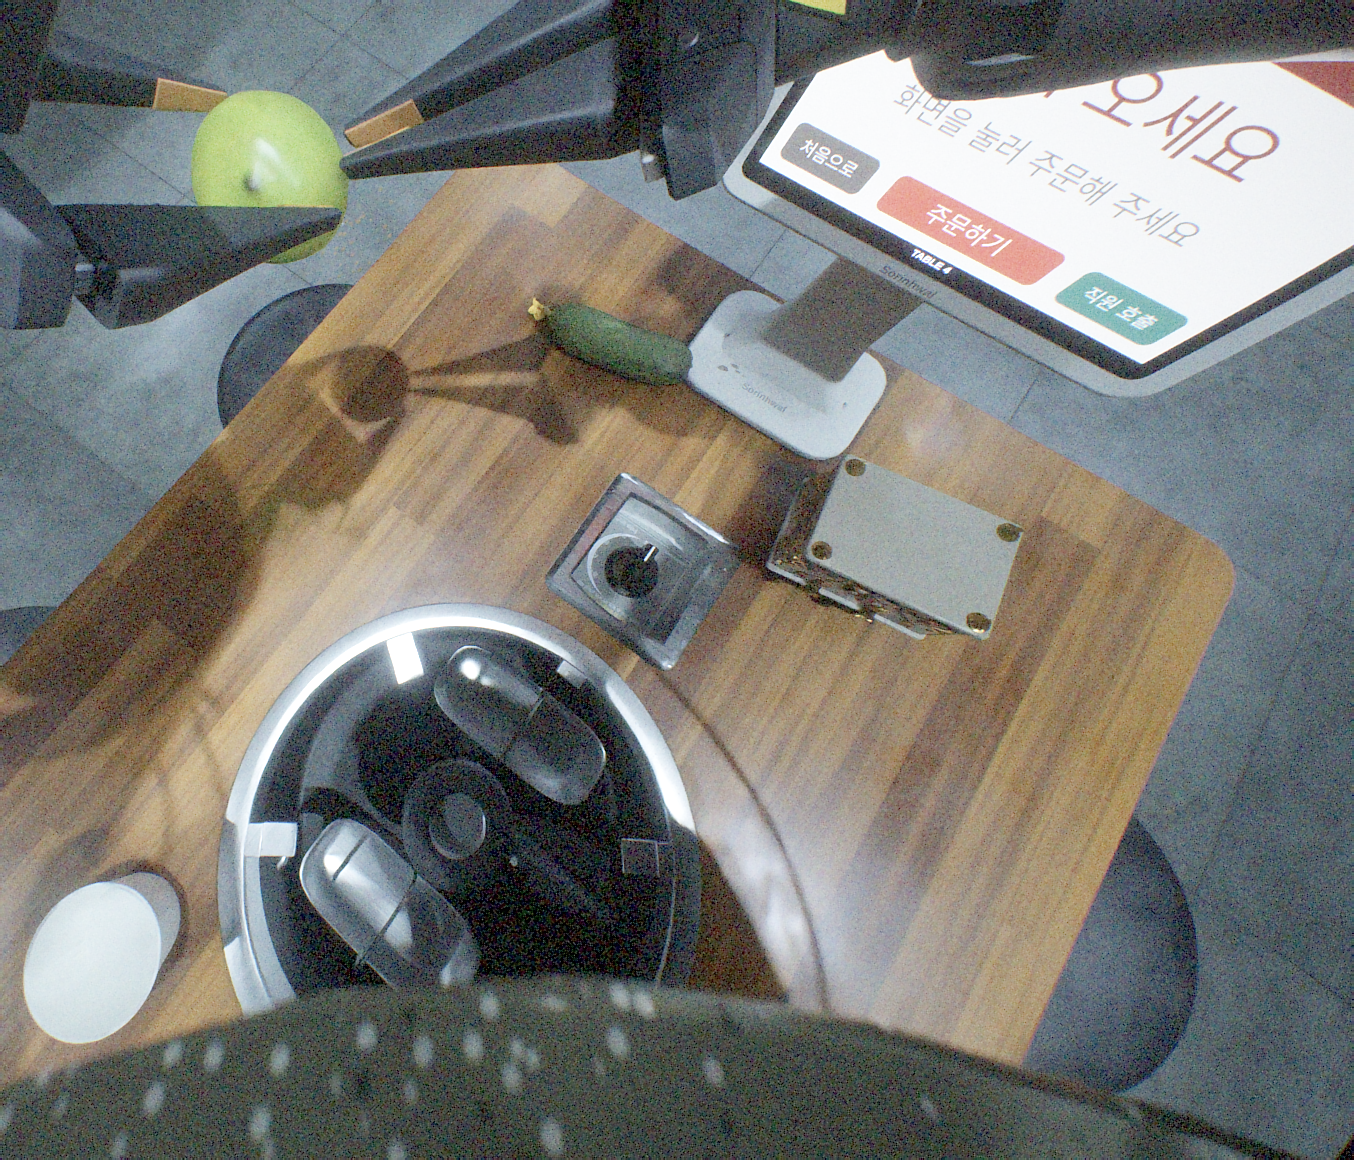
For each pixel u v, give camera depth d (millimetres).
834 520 484
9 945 503
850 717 540
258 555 581
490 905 655
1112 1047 710
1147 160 324
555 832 671
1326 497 1322
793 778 528
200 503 594
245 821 520
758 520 585
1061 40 158
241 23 1678
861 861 513
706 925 501
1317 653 1243
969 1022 485
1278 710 1217
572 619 563
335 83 1628
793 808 522
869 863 512
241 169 251
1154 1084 1069
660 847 513
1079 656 553
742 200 446
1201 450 1350
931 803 523
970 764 531
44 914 508
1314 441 1353
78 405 1400
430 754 692
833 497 488
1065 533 580
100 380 1415
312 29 1672
